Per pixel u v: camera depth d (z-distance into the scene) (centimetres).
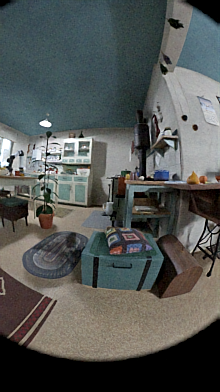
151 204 108.0
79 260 80.0
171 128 98.0
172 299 25.8
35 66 98.3
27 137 381.2
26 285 37.5
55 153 358.5
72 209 251.0
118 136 320.8
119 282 45.0
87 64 109.1
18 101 172.7
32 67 98.5
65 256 83.1
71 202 281.1
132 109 218.6
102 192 317.3
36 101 186.5
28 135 379.3
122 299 36.9
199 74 74.2
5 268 44.1
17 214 113.2
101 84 151.6
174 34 31.0
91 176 306.3
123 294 41.2
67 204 288.2
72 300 35.3
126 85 148.3
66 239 115.9
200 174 75.4
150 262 43.1
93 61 103.7
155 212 88.4
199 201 58.6
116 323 18.2
